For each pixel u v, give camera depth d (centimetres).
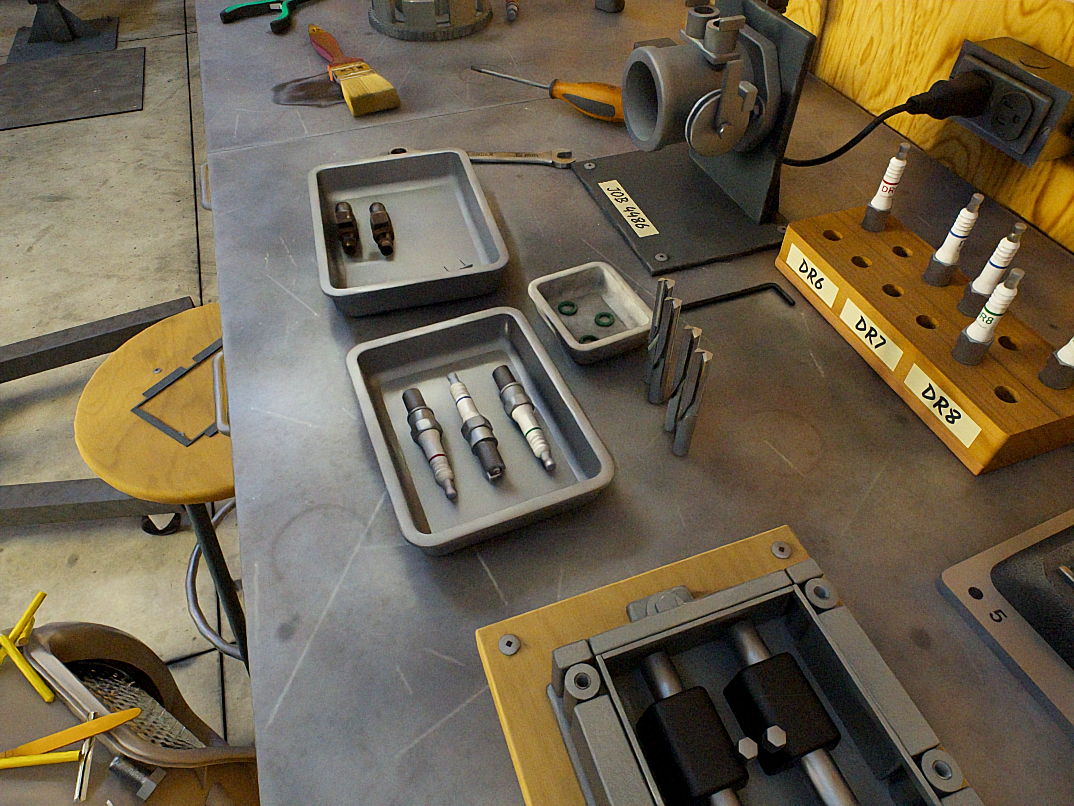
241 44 82.6
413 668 33.2
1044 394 39.9
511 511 35.8
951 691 32.5
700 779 25.2
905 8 64.5
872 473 40.9
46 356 157.6
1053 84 49.7
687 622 28.5
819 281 49.3
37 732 71.4
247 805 81.5
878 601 35.5
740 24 47.4
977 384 40.4
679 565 34.8
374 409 41.0
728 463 41.4
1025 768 30.4
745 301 51.3
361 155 65.3
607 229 57.4
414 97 73.4
